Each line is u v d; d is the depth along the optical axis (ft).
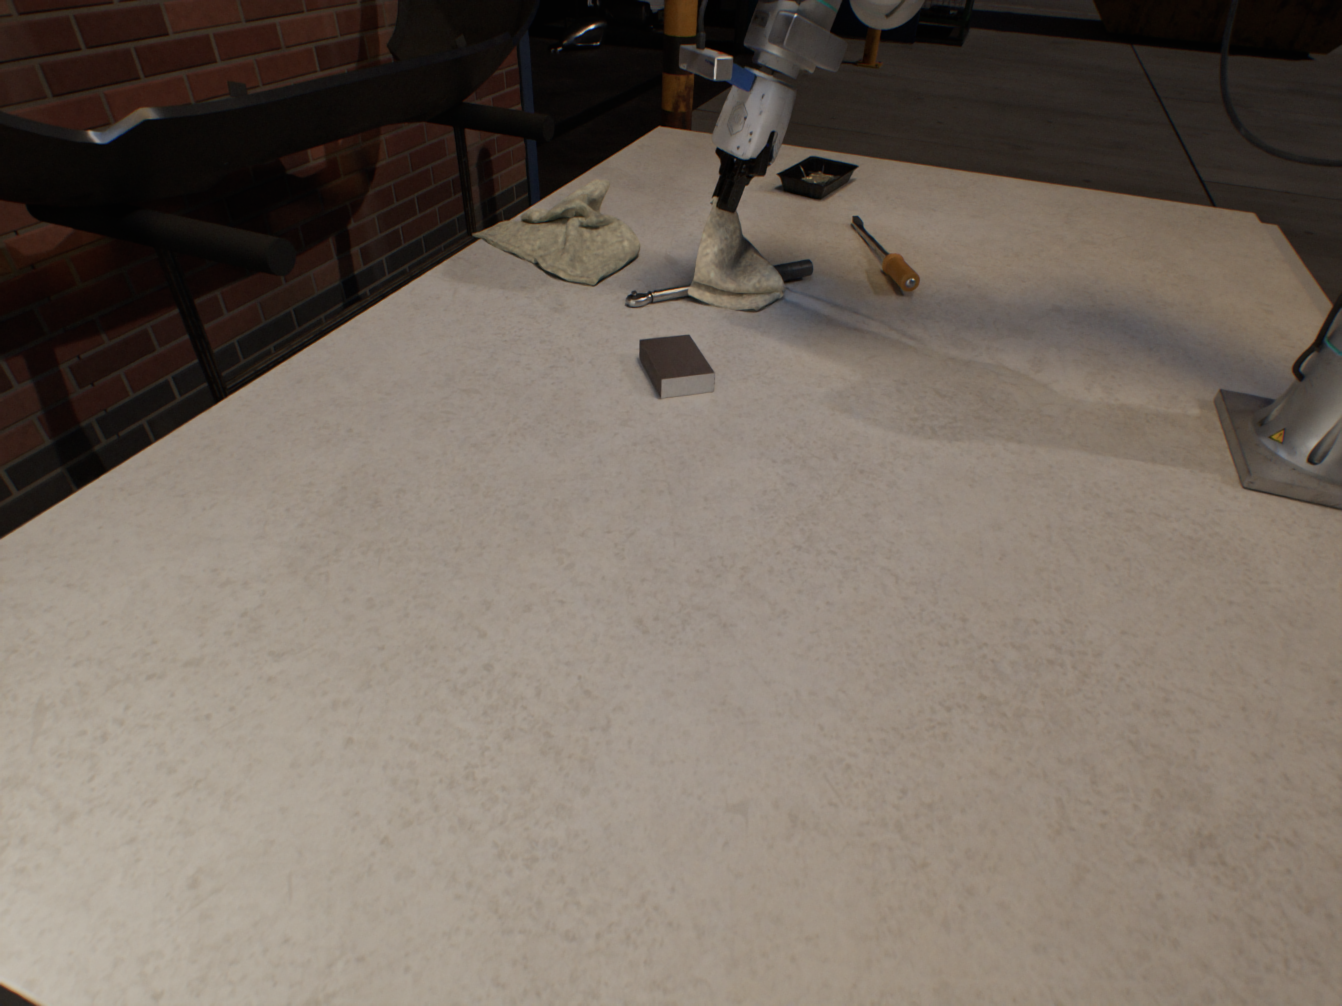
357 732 1.837
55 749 1.768
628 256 4.013
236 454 2.647
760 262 3.825
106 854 1.592
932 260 4.270
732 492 2.605
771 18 3.123
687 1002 1.429
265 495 2.488
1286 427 2.793
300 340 6.095
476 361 3.203
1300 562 2.454
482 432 2.812
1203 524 2.582
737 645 2.093
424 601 2.167
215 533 2.341
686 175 5.246
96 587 2.153
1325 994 1.485
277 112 4.840
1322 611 2.289
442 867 1.601
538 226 4.122
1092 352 3.506
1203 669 2.098
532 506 2.504
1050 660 2.099
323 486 2.535
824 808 1.738
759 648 2.088
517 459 2.695
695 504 2.548
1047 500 2.646
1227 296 4.064
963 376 3.285
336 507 2.458
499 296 3.683
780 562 2.352
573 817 1.697
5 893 1.525
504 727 1.864
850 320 3.651
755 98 3.278
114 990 1.405
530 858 1.623
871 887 1.607
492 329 3.425
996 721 1.939
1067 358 3.451
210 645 2.016
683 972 1.468
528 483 2.595
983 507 2.602
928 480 2.705
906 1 2.790
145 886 1.546
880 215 4.800
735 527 2.468
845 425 2.953
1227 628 2.219
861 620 2.183
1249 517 2.622
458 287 3.739
